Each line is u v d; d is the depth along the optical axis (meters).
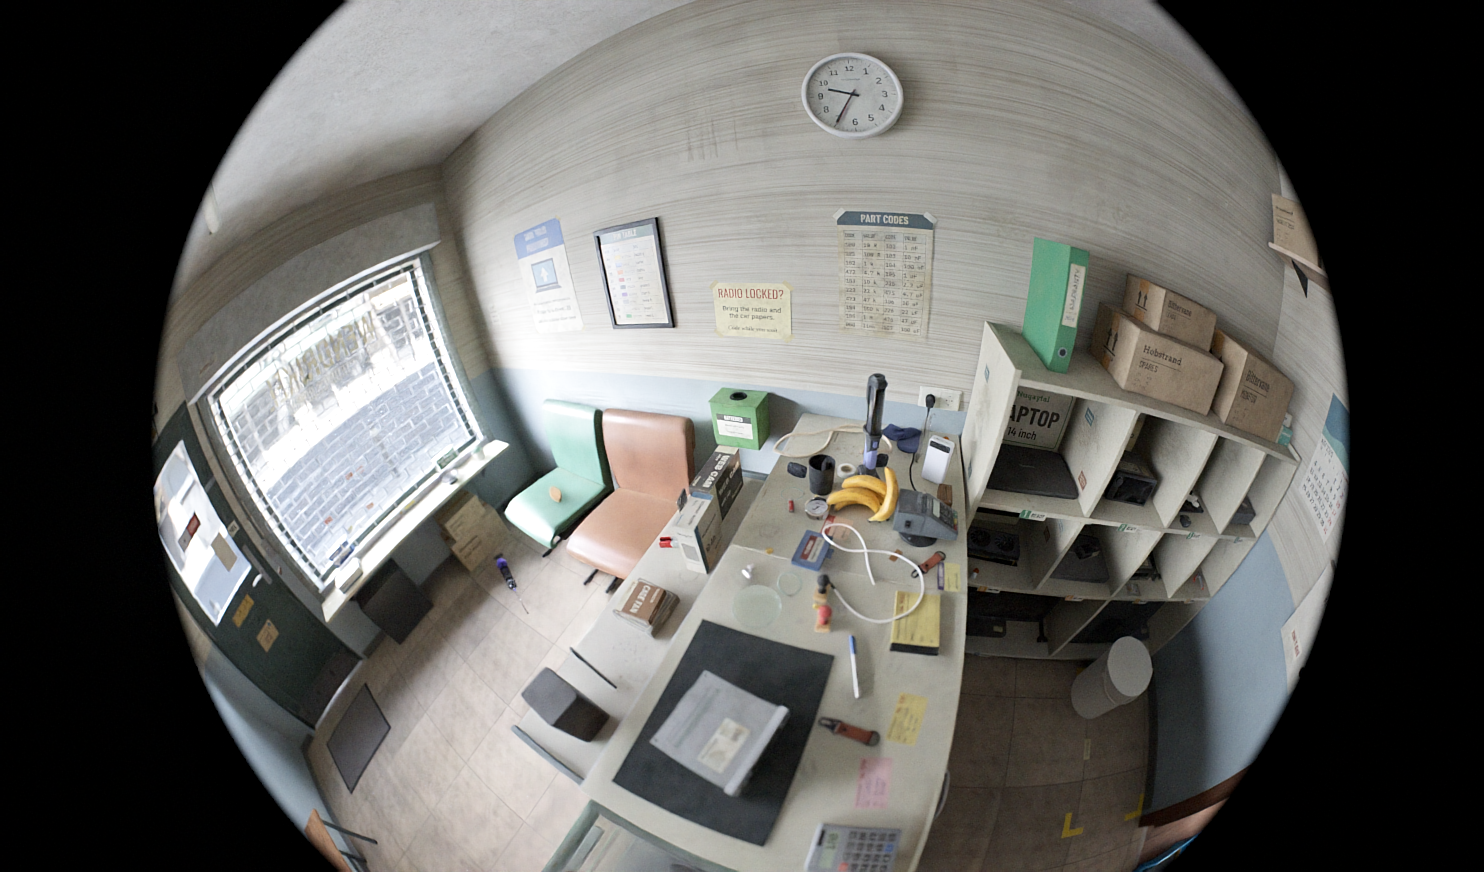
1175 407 0.511
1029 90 0.487
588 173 1.168
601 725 0.600
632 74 0.855
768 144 0.919
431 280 1.565
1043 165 0.619
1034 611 1.189
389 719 0.924
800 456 1.202
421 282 1.582
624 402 1.839
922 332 1.092
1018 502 0.856
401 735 0.877
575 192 1.238
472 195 1.418
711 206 1.112
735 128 0.914
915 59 0.582
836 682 0.602
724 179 1.038
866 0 0.483
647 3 0.572
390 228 1.081
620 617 0.832
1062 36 0.274
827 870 0.277
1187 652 0.589
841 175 0.907
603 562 1.495
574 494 1.878
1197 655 0.508
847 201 0.950
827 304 1.174
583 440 1.844
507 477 2.498
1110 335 0.660
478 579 1.912
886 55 0.606
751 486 1.267
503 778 0.897
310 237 0.695
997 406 0.788
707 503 0.942
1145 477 0.679
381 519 1.568
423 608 1.593
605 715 0.612
